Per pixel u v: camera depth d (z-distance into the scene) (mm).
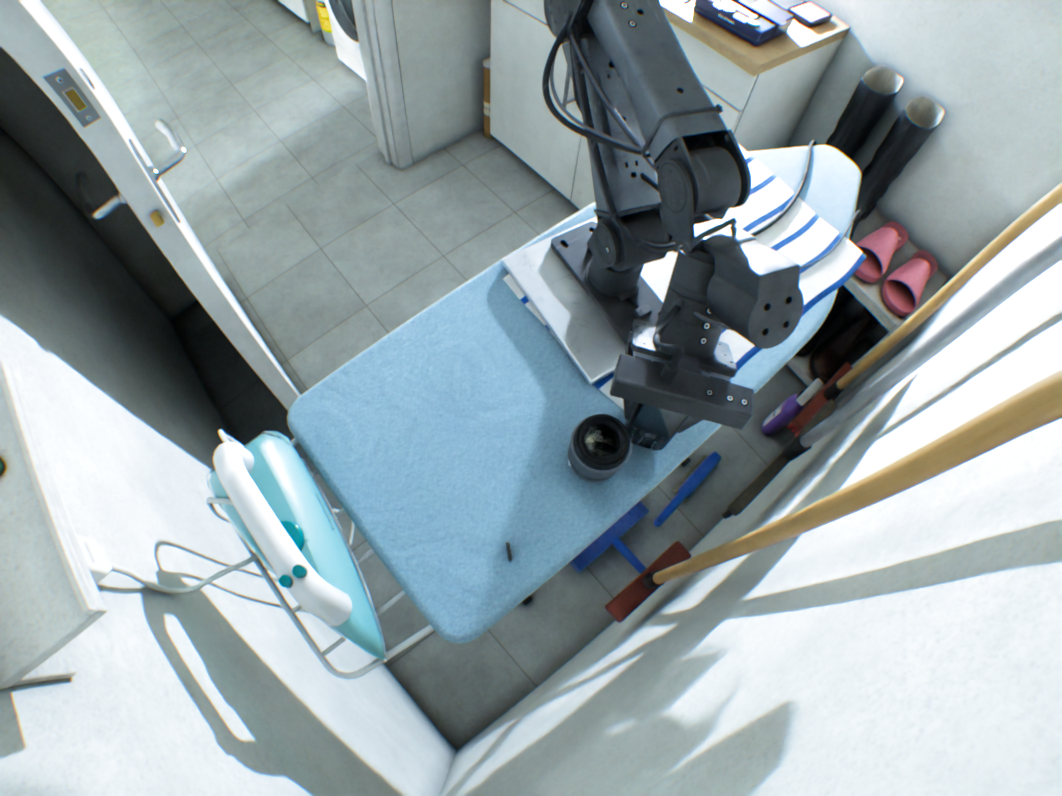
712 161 431
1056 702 159
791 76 1111
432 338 712
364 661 1178
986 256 772
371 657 1268
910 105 1058
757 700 374
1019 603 211
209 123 2075
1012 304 621
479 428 670
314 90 2152
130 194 576
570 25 477
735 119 1119
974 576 263
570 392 692
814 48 1053
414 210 1892
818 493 814
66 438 518
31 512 290
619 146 487
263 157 1986
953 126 1039
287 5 2315
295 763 525
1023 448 323
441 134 1952
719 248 452
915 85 1053
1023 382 407
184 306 1700
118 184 552
